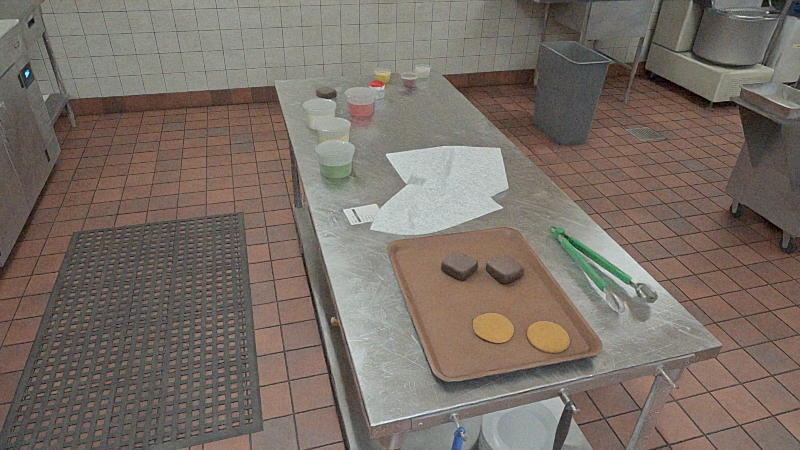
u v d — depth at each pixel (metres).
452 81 4.928
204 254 2.792
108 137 3.900
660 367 1.092
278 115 4.328
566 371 1.059
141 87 4.219
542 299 1.226
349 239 1.402
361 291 1.235
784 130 2.561
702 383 2.200
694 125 4.432
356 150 1.831
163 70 4.199
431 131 1.979
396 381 1.025
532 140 4.089
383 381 1.024
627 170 3.732
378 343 1.104
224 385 2.115
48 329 2.336
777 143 2.884
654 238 3.054
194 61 4.227
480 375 1.015
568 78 3.771
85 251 2.782
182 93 4.322
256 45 4.293
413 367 1.055
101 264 2.699
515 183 1.676
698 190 3.530
